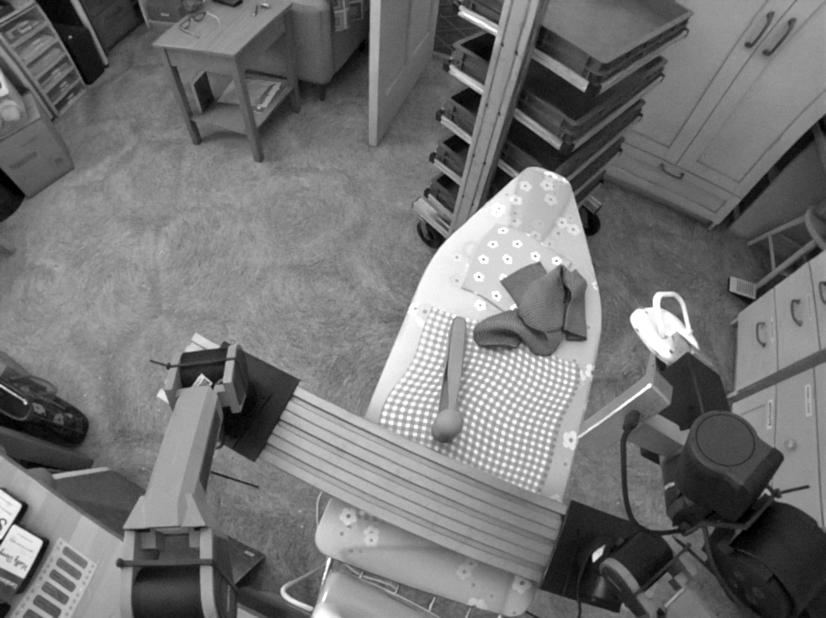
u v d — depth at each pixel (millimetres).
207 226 1869
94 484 1210
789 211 1775
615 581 447
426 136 2169
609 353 1725
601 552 511
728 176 1731
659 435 350
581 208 1874
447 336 763
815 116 1312
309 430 642
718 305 1863
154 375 1571
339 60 2097
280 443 630
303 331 1690
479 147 1205
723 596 1306
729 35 1239
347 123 2180
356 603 526
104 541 676
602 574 473
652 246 1976
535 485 662
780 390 1266
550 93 1120
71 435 1336
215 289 1742
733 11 1171
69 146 2065
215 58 1539
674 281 1900
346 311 1736
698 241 2018
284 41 1809
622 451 310
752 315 1630
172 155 2043
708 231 2055
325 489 607
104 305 1677
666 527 1427
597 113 1052
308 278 1788
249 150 2071
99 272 1741
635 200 2094
